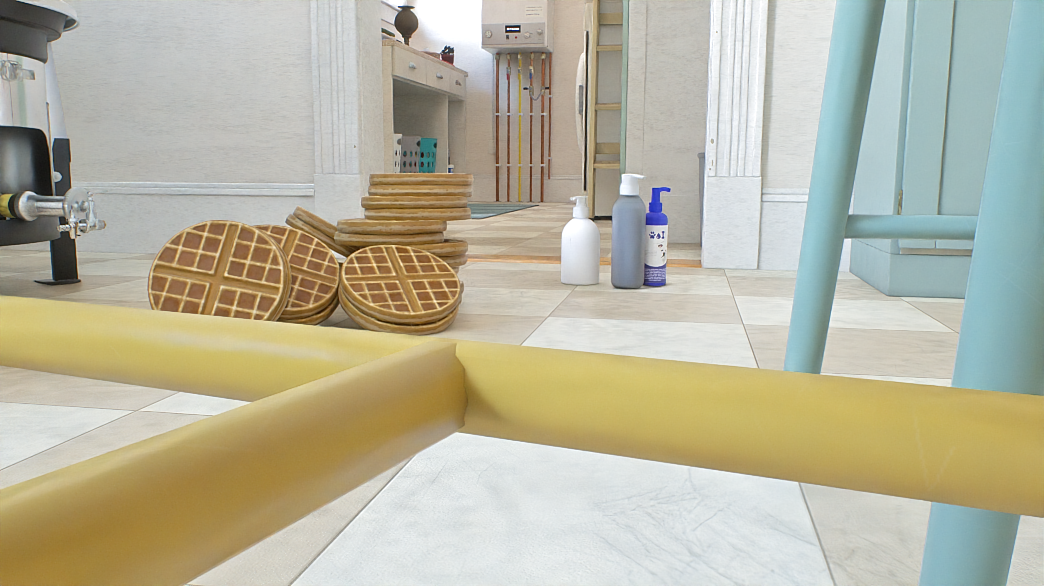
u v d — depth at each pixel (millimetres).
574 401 142
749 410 131
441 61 5288
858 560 506
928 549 307
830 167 606
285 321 1163
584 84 3773
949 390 125
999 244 283
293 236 1260
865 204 1786
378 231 1287
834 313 1381
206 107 2209
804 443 127
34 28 1468
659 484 627
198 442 101
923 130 1499
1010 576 487
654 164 2688
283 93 2164
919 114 1496
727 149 1958
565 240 1699
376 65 2212
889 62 1612
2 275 1806
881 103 1668
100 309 194
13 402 835
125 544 86
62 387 893
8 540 78
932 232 610
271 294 1109
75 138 2295
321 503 116
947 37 1470
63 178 1673
